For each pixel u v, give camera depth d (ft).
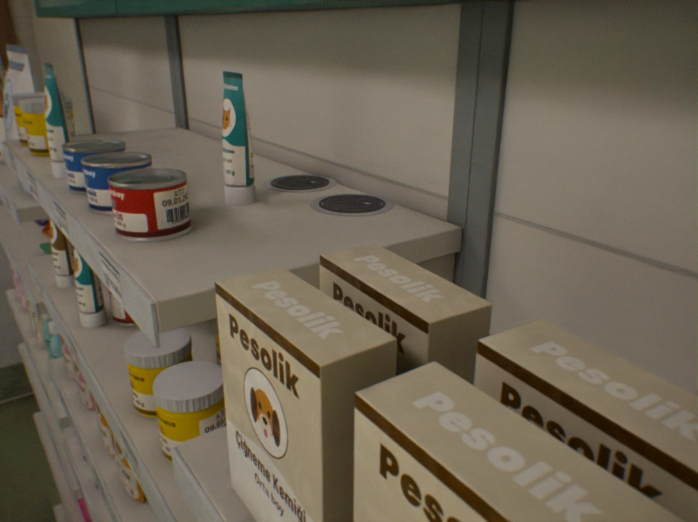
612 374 0.943
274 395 1.138
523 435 0.798
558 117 1.712
